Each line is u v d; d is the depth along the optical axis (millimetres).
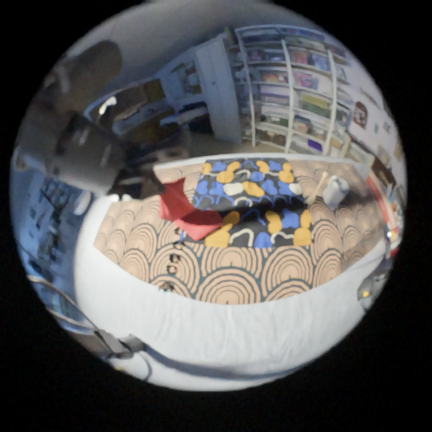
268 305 119
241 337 78
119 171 90
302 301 93
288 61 402
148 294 170
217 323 115
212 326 110
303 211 224
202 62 1016
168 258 226
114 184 86
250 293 148
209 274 193
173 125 3076
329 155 1019
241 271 184
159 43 505
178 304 154
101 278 187
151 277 200
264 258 189
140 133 2457
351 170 227
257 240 218
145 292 174
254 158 403
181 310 143
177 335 92
